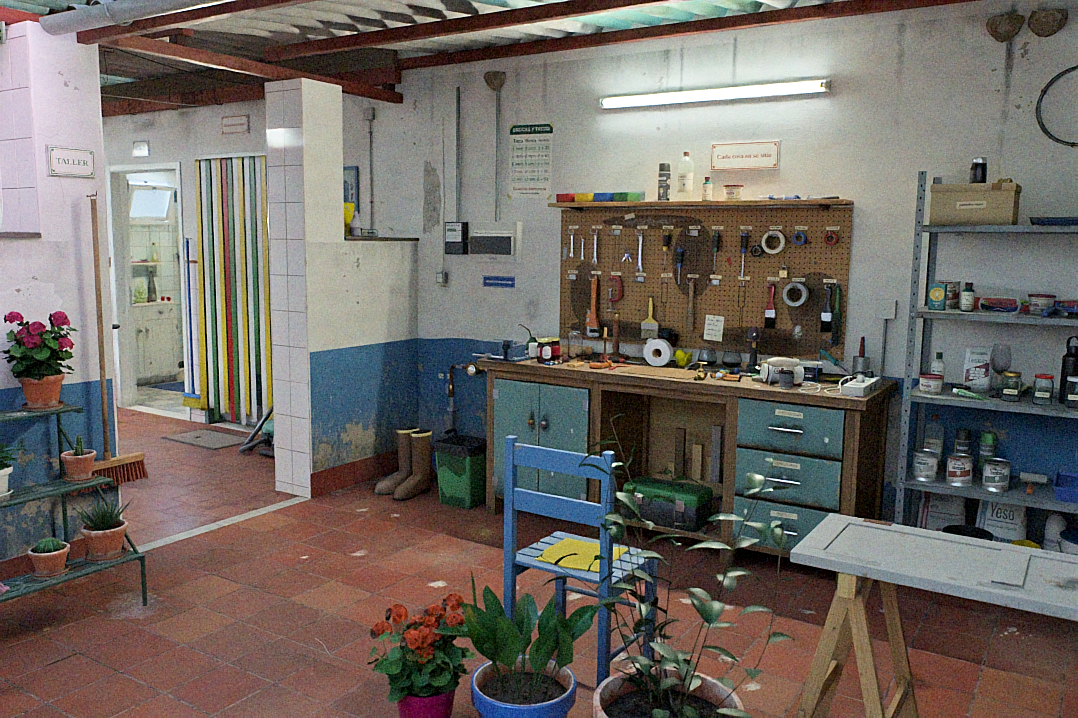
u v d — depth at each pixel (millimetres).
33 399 3546
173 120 6869
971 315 3592
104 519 3440
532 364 4523
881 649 3272
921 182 3638
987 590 2061
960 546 2377
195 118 6724
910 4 3886
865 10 3988
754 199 4444
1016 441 3917
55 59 3651
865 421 3872
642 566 2901
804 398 3760
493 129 5255
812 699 2338
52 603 3581
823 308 4269
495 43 5157
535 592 3763
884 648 3280
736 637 3358
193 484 5325
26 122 3622
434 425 5749
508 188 5238
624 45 4739
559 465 2765
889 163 4081
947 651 3262
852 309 4241
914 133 4010
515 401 4614
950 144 3935
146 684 2948
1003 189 3534
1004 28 3725
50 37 3626
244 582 3828
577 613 2578
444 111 5437
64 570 3339
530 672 2610
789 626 3460
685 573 4003
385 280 5440
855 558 2260
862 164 4146
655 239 4735
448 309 5584
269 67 4711
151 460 5874
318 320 5002
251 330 6605
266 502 4982
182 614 3495
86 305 3851
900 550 2341
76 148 3743
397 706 2830
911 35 3974
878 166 4109
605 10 3564
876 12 4000
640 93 4719
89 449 3619
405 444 5210
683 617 3531
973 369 3858
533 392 4548
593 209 4920
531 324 5254
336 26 4129
